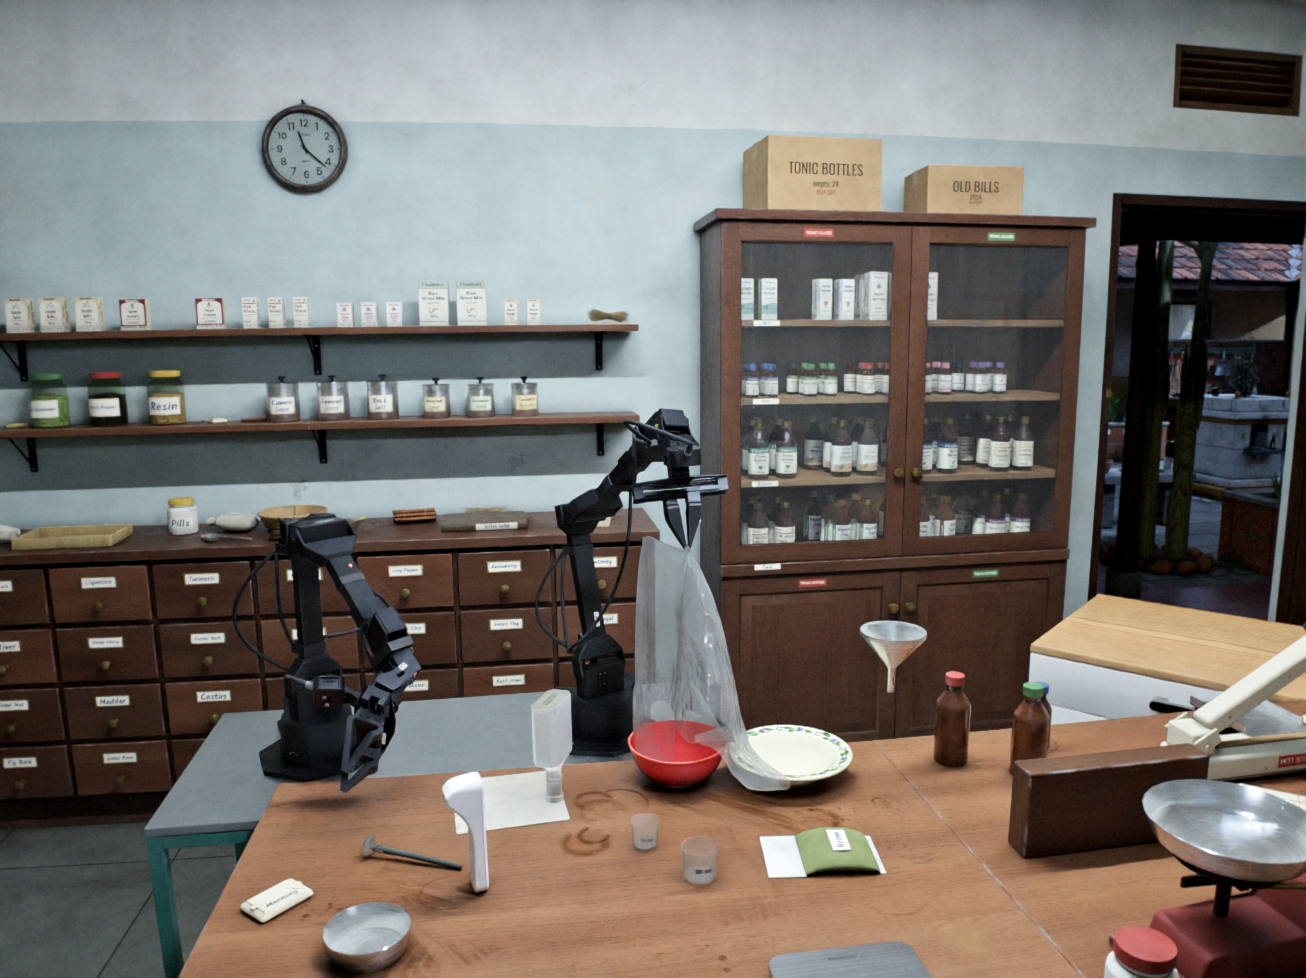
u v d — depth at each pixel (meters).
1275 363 12.229
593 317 3.126
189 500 2.972
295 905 1.124
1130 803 1.226
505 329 3.023
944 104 3.327
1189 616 2.515
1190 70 3.474
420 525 3.097
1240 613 5.099
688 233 3.262
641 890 1.160
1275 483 5.962
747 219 2.919
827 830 1.254
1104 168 3.461
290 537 1.534
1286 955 0.953
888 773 1.469
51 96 2.875
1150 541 6.229
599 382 3.298
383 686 1.383
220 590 2.819
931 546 3.204
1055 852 1.220
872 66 3.266
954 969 1.000
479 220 3.146
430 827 1.314
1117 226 3.506
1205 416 8.944
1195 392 6.075
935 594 3.238
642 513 3.282
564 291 3.228
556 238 3.195
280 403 2.996
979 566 3.245
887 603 3.213
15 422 3.015
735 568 3.093
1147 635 2.359
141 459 3.098
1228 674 2.070
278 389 2.990
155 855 1.403
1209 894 1.120
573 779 1.461
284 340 3.110
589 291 3.241
